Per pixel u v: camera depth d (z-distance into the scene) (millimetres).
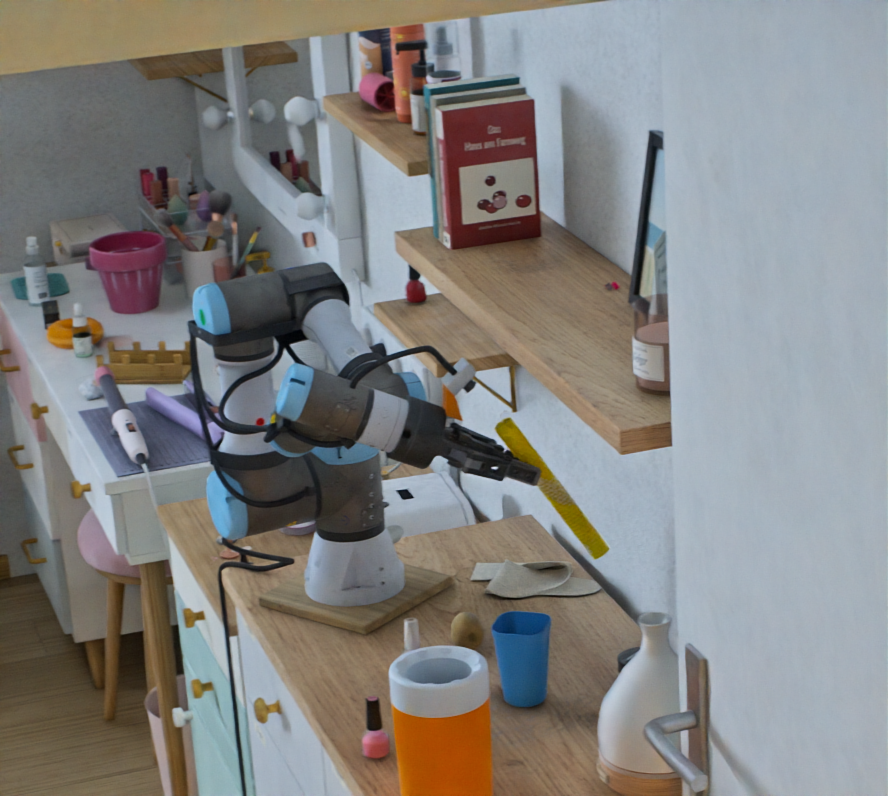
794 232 2124
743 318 2262
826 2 1987
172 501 4077
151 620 4178
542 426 3508
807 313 2129
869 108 1949
